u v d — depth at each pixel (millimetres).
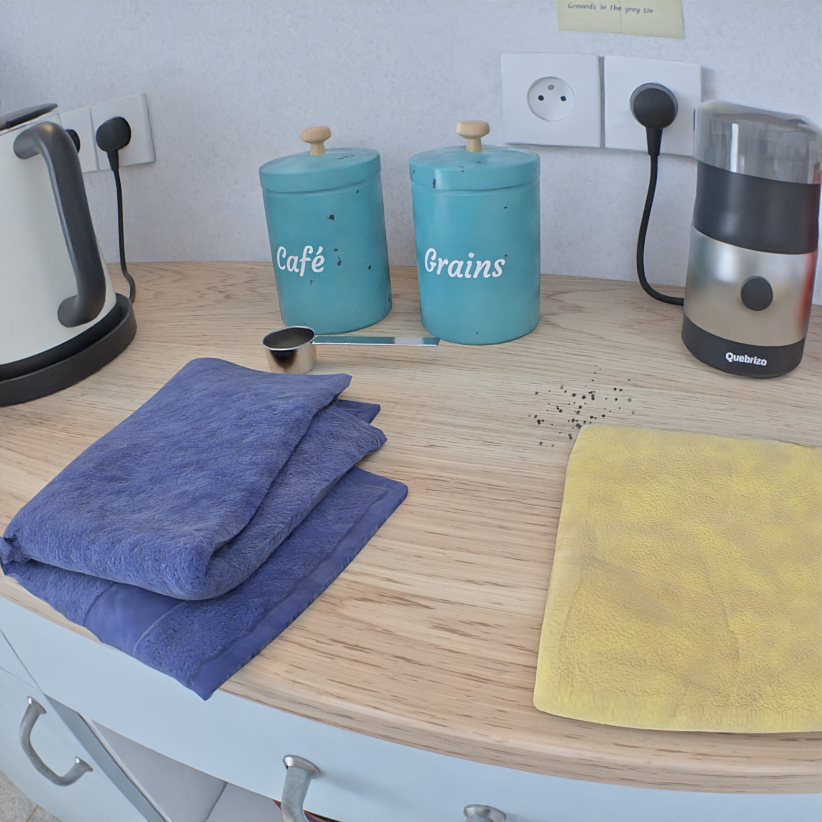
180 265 717
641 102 472
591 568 272
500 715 238
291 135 616
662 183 534
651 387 429
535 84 522
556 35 494
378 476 363
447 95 553
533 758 229
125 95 641
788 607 247
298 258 495
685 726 213
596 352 474
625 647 235
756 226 372
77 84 648
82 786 581
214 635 268
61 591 282
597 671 230
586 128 521
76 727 463
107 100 650
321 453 357
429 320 505
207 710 317
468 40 519
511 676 253
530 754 227
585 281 589
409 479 366
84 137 672
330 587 302
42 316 465
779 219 364
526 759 230
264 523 308
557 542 298
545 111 533
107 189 715
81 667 354
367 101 577
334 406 423
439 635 274
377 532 332
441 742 240
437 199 445
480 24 508
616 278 594
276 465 335
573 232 585
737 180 366
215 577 267
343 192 471
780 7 409
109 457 335
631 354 469
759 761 202
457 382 451
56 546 278
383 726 246
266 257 699
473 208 439
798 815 227
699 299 427
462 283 469
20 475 391
